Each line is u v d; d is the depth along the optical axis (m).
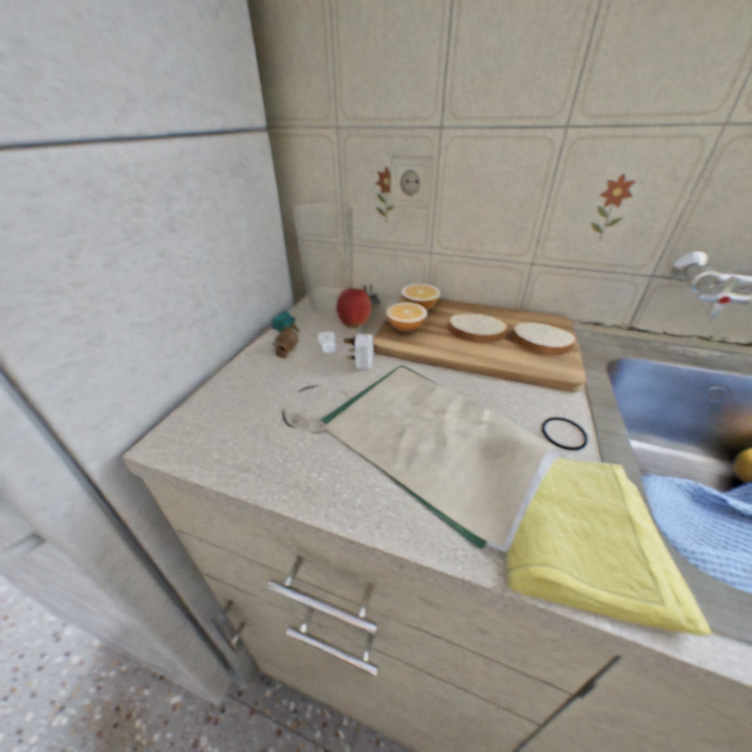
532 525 0.328
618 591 0.297
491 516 0.355
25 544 0.402
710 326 0.615
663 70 0.473
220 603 0.680
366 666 0.448
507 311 0.688
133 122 0.404
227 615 0.714
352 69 0.585
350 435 0.451
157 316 0.476
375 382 0.541
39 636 1.081
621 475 0.387
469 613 0.360
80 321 0.387
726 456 0.611
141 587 0.534
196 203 0.503
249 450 0.437
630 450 0.428
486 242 0.662
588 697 0.370
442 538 0.346
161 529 0.551
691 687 0.297
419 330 0.631
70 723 0.929
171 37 0.429
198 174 0.498
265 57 0.618
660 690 0.315
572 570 0.303
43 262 0.347
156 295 0.469
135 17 0.388
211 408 0.499
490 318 0.635
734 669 0.266
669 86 0.479
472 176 0.610
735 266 0.559
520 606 0.309
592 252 0.612
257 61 0.626
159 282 0.470
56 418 0.382
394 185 0.653
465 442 0.440
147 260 0.448
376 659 0.543
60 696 0.971
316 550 0.401
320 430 0.463
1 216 0.313
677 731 0.344
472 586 0.318
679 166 0.517
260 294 0.684
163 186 0.451
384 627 0.460
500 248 0.659
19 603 1.153
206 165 0.508
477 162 0.597
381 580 0.387
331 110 0.628
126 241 0.419
